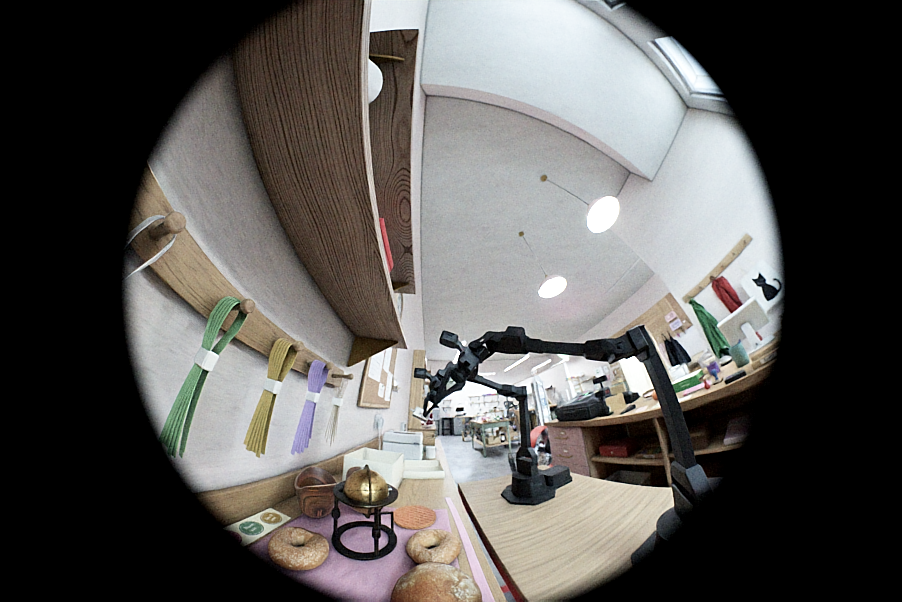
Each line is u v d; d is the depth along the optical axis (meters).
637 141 0.883
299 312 0.291
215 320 0.082
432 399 0.518
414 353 2.607
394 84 0.234
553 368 4.638
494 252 2.880
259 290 0.182
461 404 6.569
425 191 2.038
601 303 4.383
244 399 0.120
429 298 3.886
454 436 5.010
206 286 0.081
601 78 0.543
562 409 1.085
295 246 0.256
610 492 0.167
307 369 0.285
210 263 0.085
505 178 1.895
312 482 0.150
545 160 1.649
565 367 4.145
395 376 1.302
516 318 4.754
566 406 1.052
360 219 0.233
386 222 0.561
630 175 1.487
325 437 0.306
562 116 0.952
